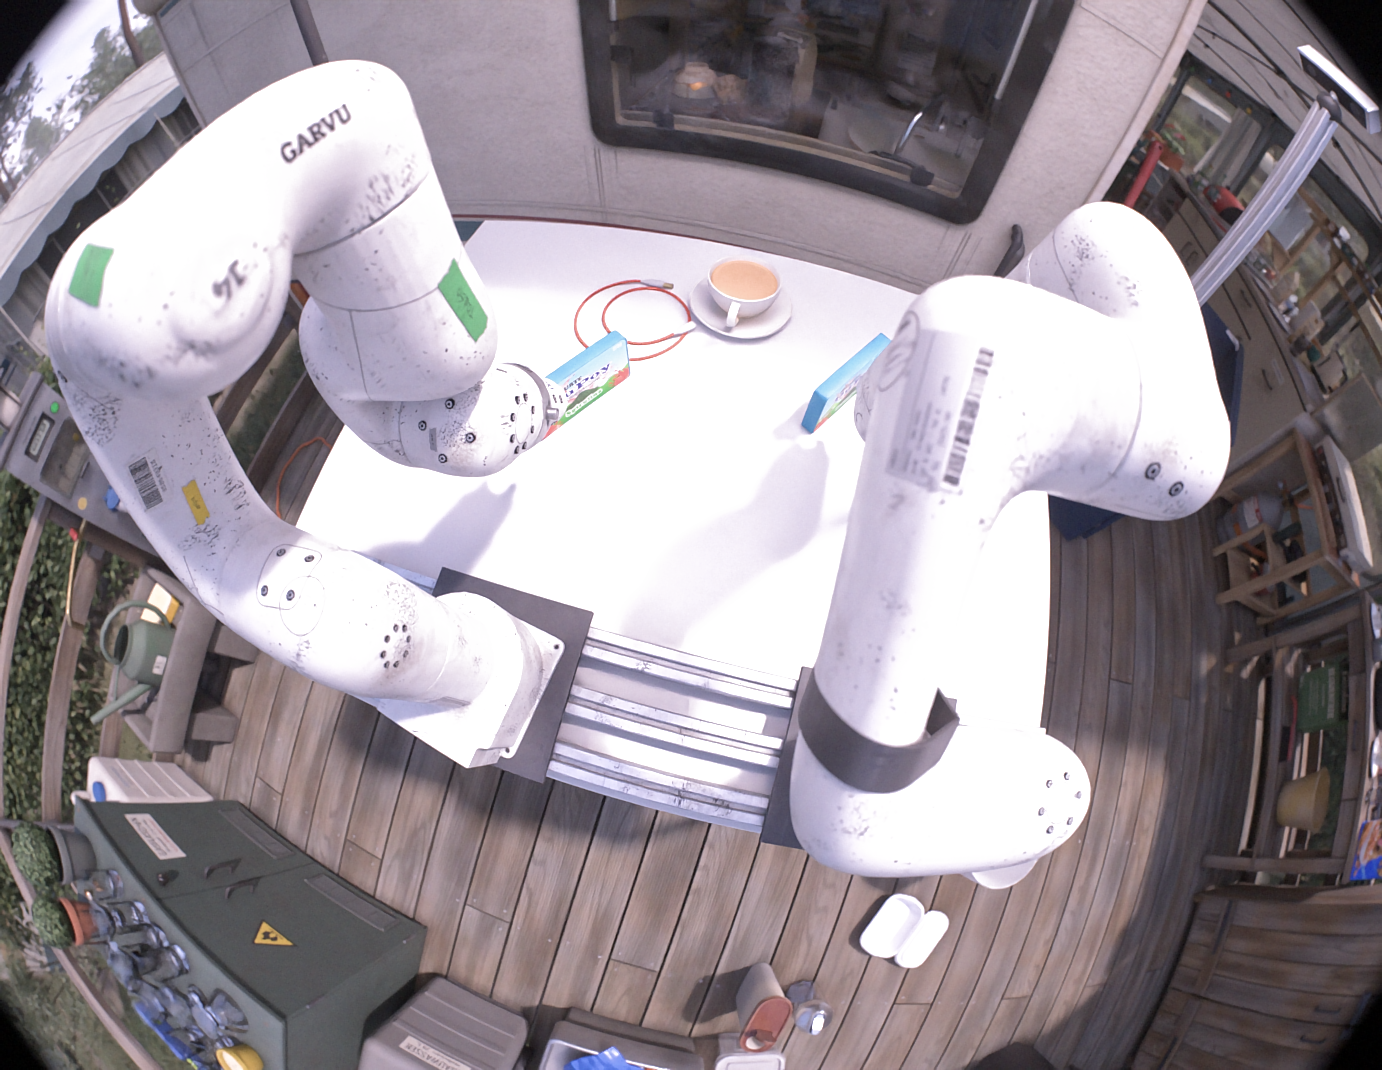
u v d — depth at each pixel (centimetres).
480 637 37.7
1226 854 106.6
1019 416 13.2
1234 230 18.9
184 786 105.1
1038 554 56.5
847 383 55.7
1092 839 118.5
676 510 57.4
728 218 88.8
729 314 60.6
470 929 111.4
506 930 112.2
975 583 55.1
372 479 58.4
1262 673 133.5
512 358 64.7
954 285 14.4
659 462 59.4
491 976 106.3
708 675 49.0
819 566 55.5
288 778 122.3
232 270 9.0
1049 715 134.7
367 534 55.8
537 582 54.4
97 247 5.4
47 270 92.6
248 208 8.8
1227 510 154.6
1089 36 27.9
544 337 66.0
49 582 117.5
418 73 61.5
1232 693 132.6
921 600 15.2
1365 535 69.7
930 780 18.9
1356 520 71.5
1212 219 133.6
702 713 50.1
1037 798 18.2
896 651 15.9
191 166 6.6
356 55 54.4
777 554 55.9
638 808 126.5
